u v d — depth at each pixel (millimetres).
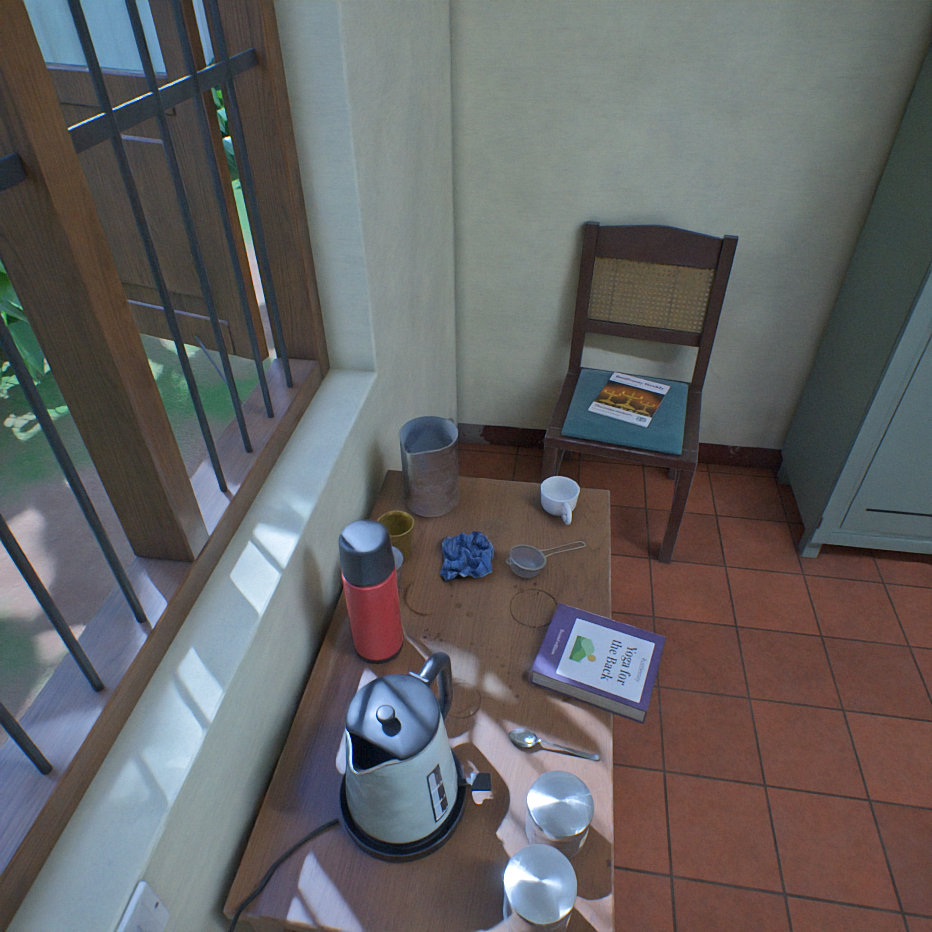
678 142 2023
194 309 1402
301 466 1248
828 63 1847
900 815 1691
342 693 1128
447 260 2218
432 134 1820
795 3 1777
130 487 910
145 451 863
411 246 1699
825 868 1601
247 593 1021
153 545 980
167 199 1252
